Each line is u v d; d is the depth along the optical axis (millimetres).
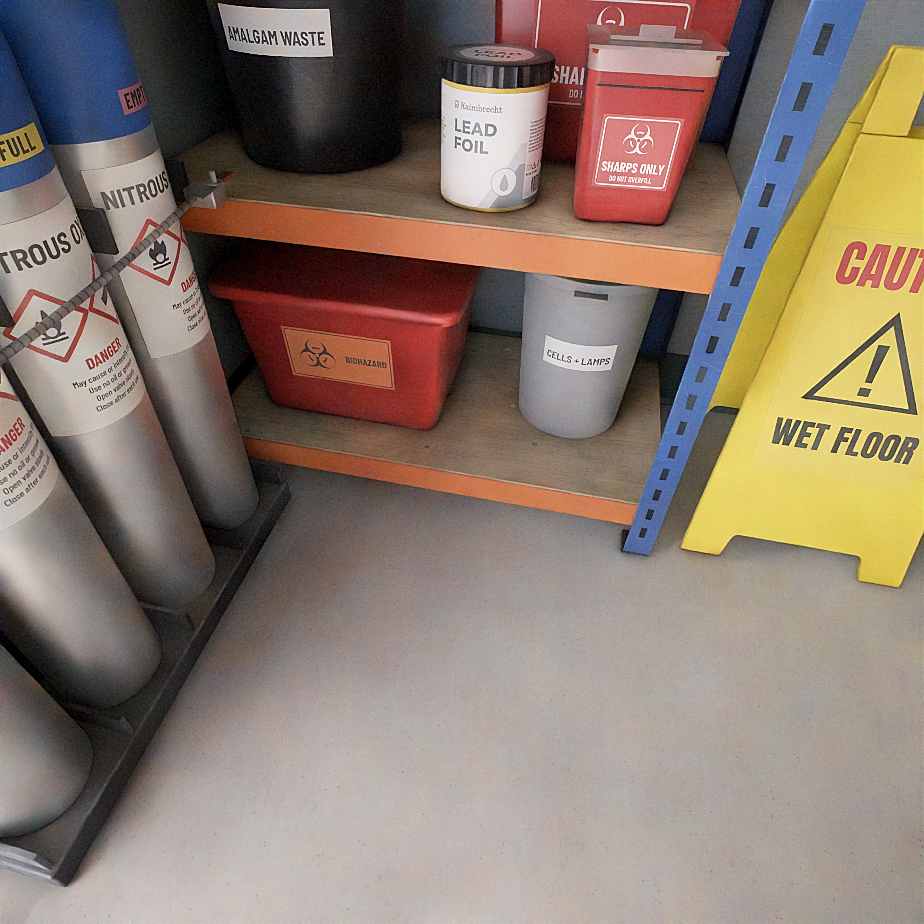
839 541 827
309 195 654
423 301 752
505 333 1124
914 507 783
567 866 594
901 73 586
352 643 765
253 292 764
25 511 475
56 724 556
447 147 609
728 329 616
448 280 794
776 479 805
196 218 668
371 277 795
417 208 633
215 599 765
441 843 606
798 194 865
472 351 1070
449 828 616
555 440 903
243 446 810
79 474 581
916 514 787
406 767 658
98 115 490
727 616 805
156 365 645
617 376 834
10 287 451
